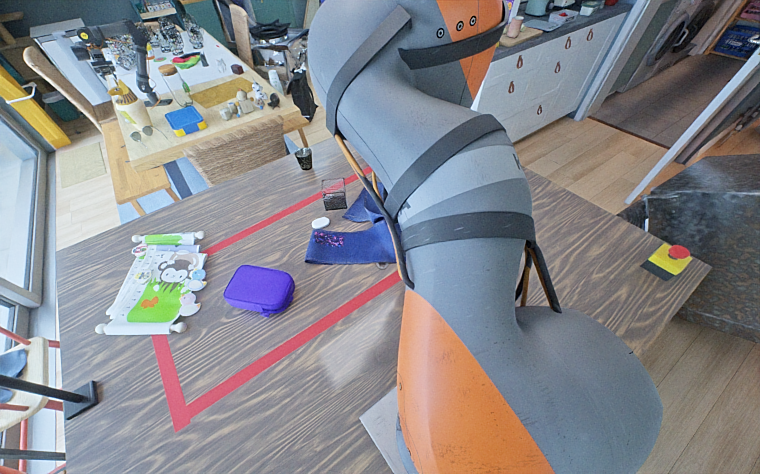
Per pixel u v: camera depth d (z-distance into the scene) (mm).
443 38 284
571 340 238
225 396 648
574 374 219
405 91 277
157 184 1849
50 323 1770
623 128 2842
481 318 226
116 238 967
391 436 576
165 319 760
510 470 206
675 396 1390
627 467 210
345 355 693
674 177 1443
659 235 1448
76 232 2259
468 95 366
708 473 1210
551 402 208
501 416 209
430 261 256
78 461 584
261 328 745
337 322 747
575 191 2311
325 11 299
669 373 1454
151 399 650
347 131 317
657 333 695
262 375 673
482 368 218
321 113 3289
